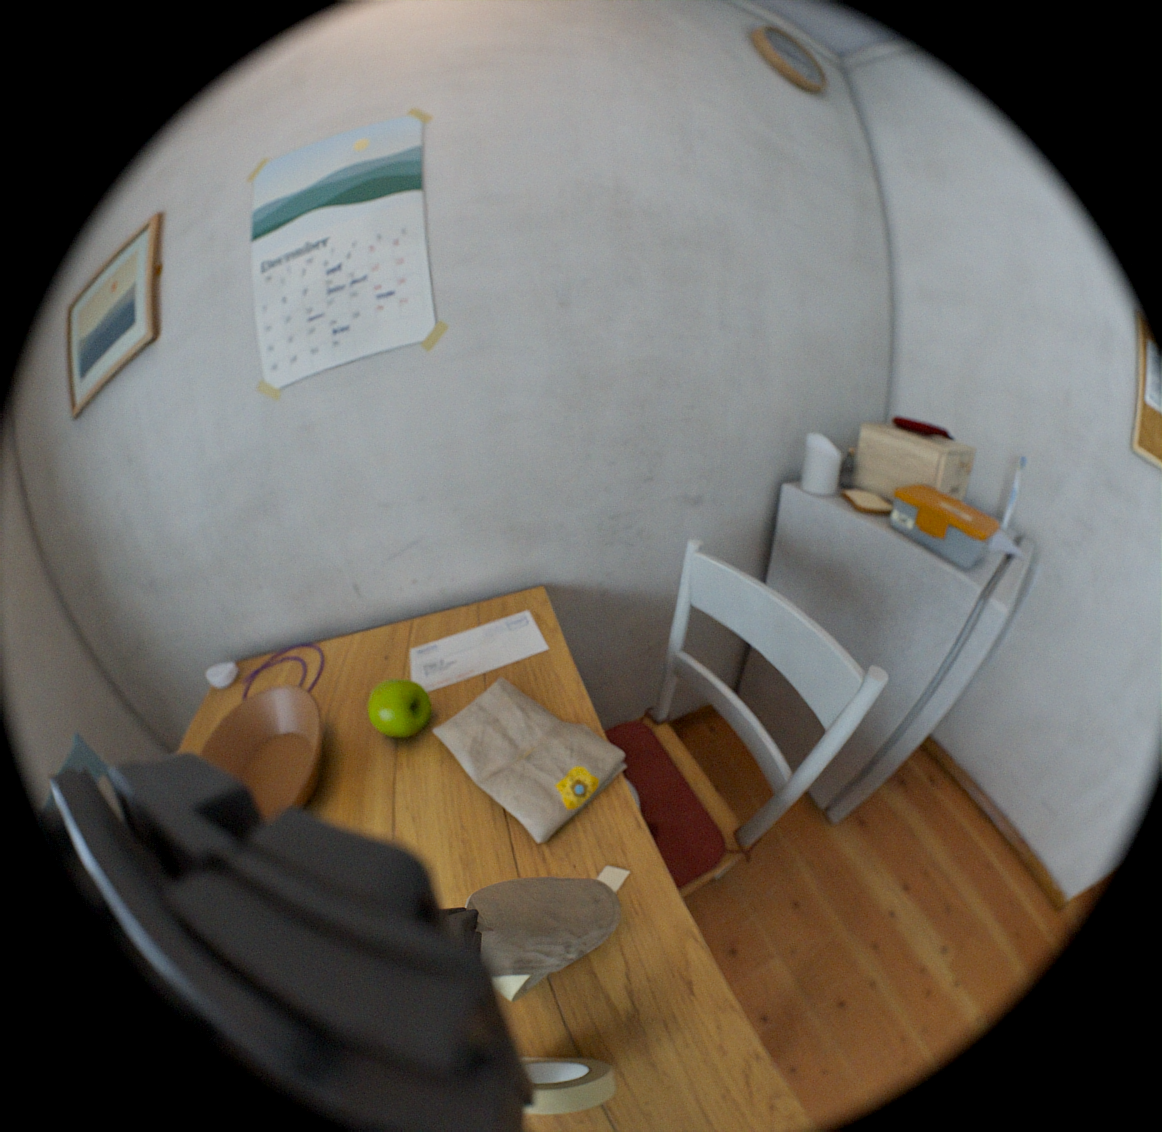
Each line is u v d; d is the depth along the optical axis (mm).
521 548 636
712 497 724
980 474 549
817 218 453
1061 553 325
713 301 517
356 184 242
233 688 428
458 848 261
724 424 649
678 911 200
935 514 404
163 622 392
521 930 97
